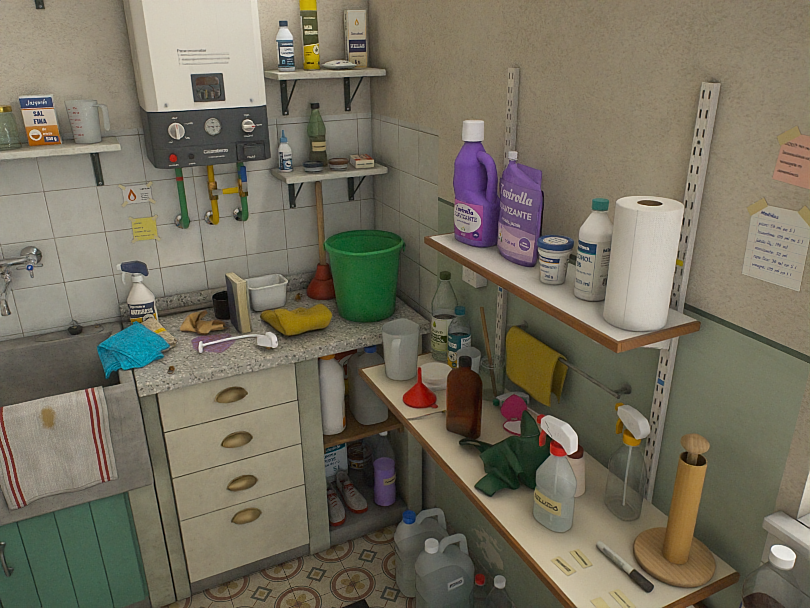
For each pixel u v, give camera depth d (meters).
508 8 1.594
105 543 2.037
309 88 2.311
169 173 2.204
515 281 1.423
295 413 2.188
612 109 1.346
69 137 2.041
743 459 1.207
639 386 1.418
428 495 2.593
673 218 1.104
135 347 1.998
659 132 1.248
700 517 1.327
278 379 2.116
